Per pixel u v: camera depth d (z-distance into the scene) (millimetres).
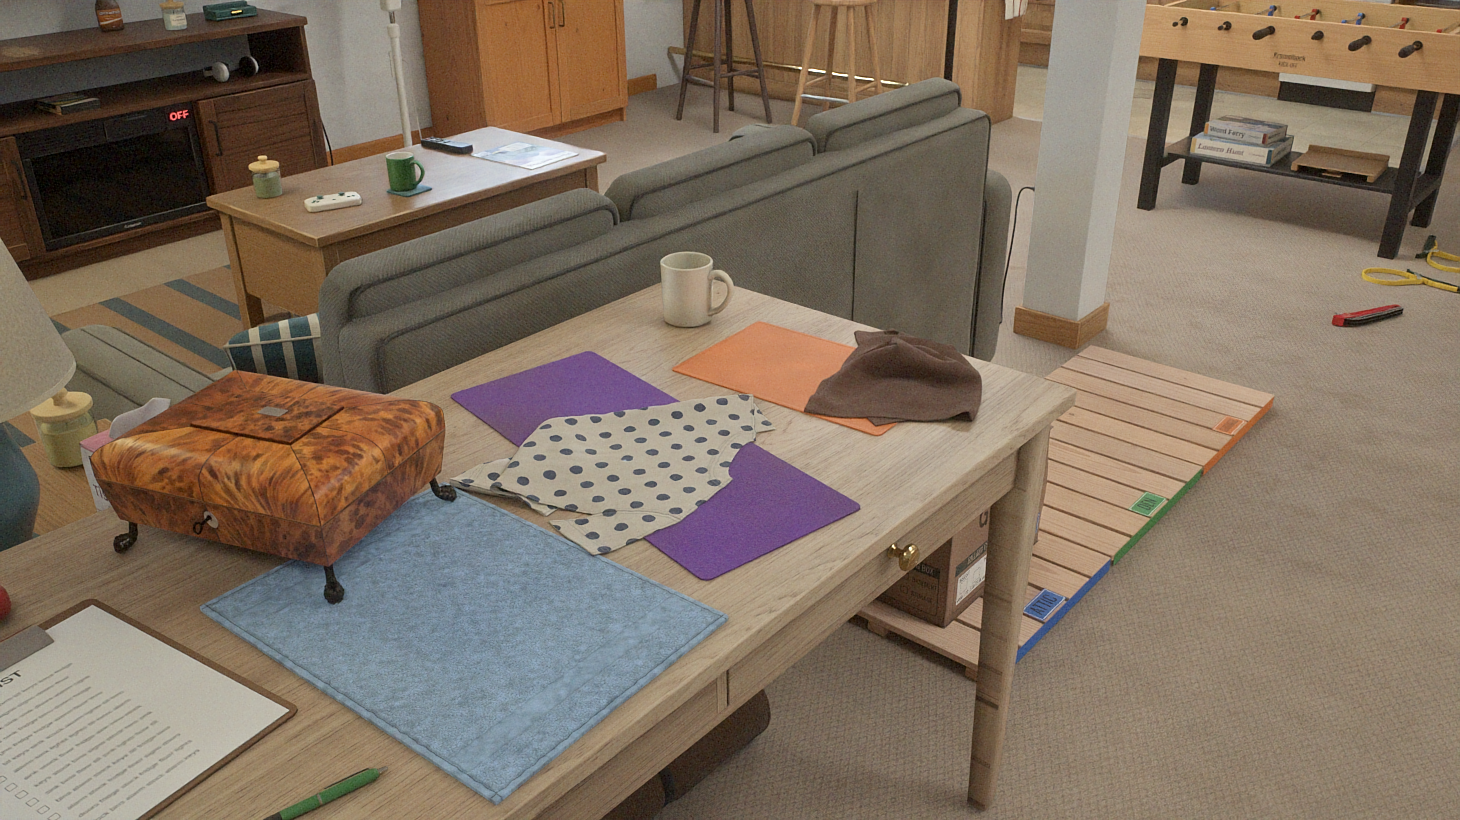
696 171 2244
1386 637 2358
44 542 1335
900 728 2143
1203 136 4646
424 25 5464
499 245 1937
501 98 5462
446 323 1799
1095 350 3478
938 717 2168
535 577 1259
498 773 1008
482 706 1082
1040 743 2106
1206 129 4639
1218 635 2368
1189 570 2565
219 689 1105
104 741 1046
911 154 2643
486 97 5382
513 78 5481
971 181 2883
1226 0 4749
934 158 2715
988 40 5694
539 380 1685
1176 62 4501
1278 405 3242
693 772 1950
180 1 4665
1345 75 4088
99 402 2050
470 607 1213
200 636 1183
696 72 6832
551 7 5513
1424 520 2730
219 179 4529
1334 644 2340
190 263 4316
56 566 1293
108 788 996
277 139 4667
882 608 2394
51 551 1319
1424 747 2088
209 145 4461
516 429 1556
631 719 1071
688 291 1819
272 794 995
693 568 1274
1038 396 1630
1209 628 2388
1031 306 3635
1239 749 2088
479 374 1709
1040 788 2012
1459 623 2394
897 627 2341
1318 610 2437
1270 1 4646
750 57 6559
